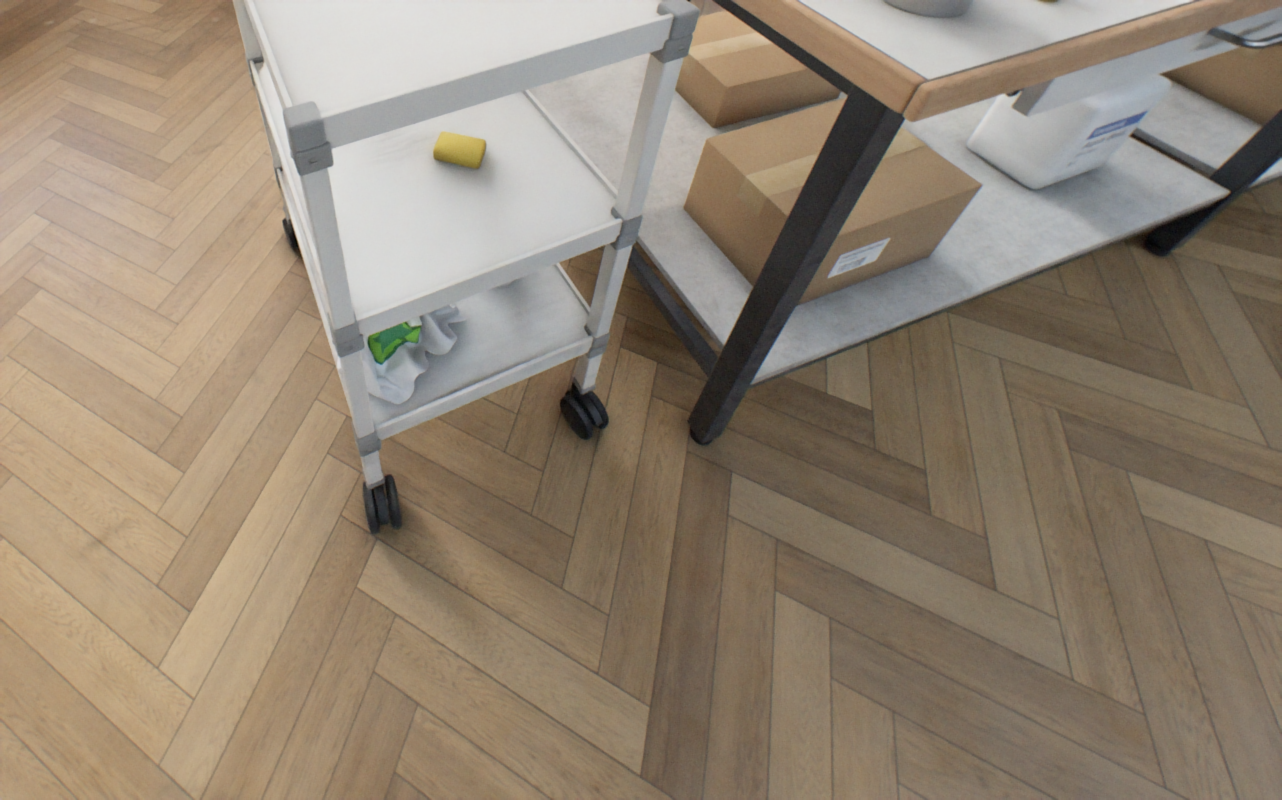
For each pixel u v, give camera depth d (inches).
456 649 35.51
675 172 51.63
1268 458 40.27
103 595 38.46
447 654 35.36
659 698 33.47
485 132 37.54
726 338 40.37
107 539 40.76
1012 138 48.00
